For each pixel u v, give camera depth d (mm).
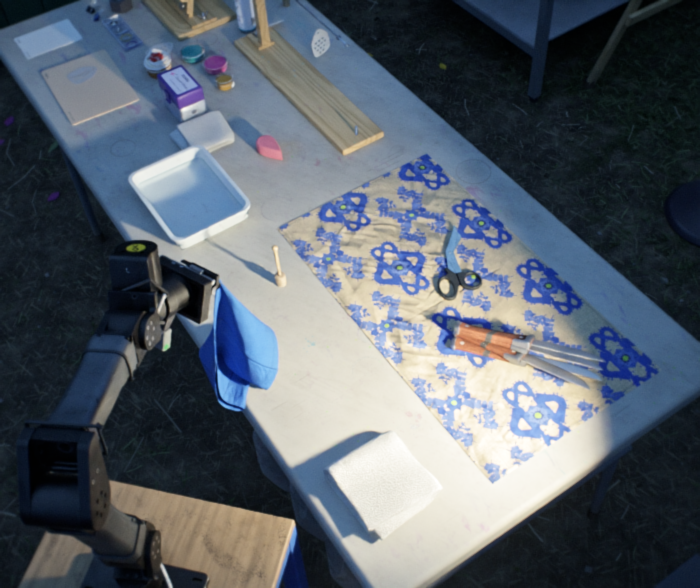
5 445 2402
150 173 1937
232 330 1530
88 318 2668
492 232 1826
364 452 1478
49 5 3405
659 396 1565
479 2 3238
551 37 3089
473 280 1746
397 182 1929
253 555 1389
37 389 2513
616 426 1530
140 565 1251
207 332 1692
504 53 3413
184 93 2011
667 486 2253
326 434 1542
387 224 1851
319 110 2069
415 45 3467
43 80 2208
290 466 1506
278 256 1808
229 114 2098
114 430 2419
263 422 1562
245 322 1500
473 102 3236
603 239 2790
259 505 2263
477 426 1540
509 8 3207
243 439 2386
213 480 2312
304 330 1686
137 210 1907
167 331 1343
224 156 2005
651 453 2313
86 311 2686
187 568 1380
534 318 1682
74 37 2316
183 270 1342
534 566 2135
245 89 2155
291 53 2213
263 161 1990
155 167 1936
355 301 1724
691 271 2695
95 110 2121
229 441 2384
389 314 1701
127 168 1992
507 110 3200
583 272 1751
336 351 1653
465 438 1526
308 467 1503
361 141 1996
